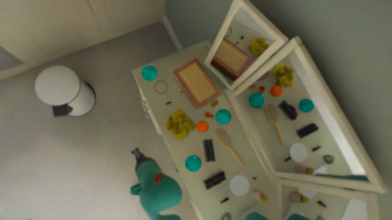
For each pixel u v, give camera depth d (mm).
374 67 575
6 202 1723
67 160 1833
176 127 1216
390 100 574
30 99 1889
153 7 1866
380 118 618
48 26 1526
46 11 1404
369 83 605
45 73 1519
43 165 1804
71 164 1831
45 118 1874
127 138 1924
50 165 1810
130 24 1933
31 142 1826
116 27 1884
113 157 1880
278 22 815
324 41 676
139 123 1960
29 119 1858
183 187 1902
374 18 528
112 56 2045
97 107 1943
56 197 1771
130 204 1827
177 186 614
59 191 1782
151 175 679
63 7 1436
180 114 1213
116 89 1992
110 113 1946
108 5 1606
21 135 1827
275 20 825
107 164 1864
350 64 632
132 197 1839
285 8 758
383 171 680
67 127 1882
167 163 1924
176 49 2133
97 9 1587
